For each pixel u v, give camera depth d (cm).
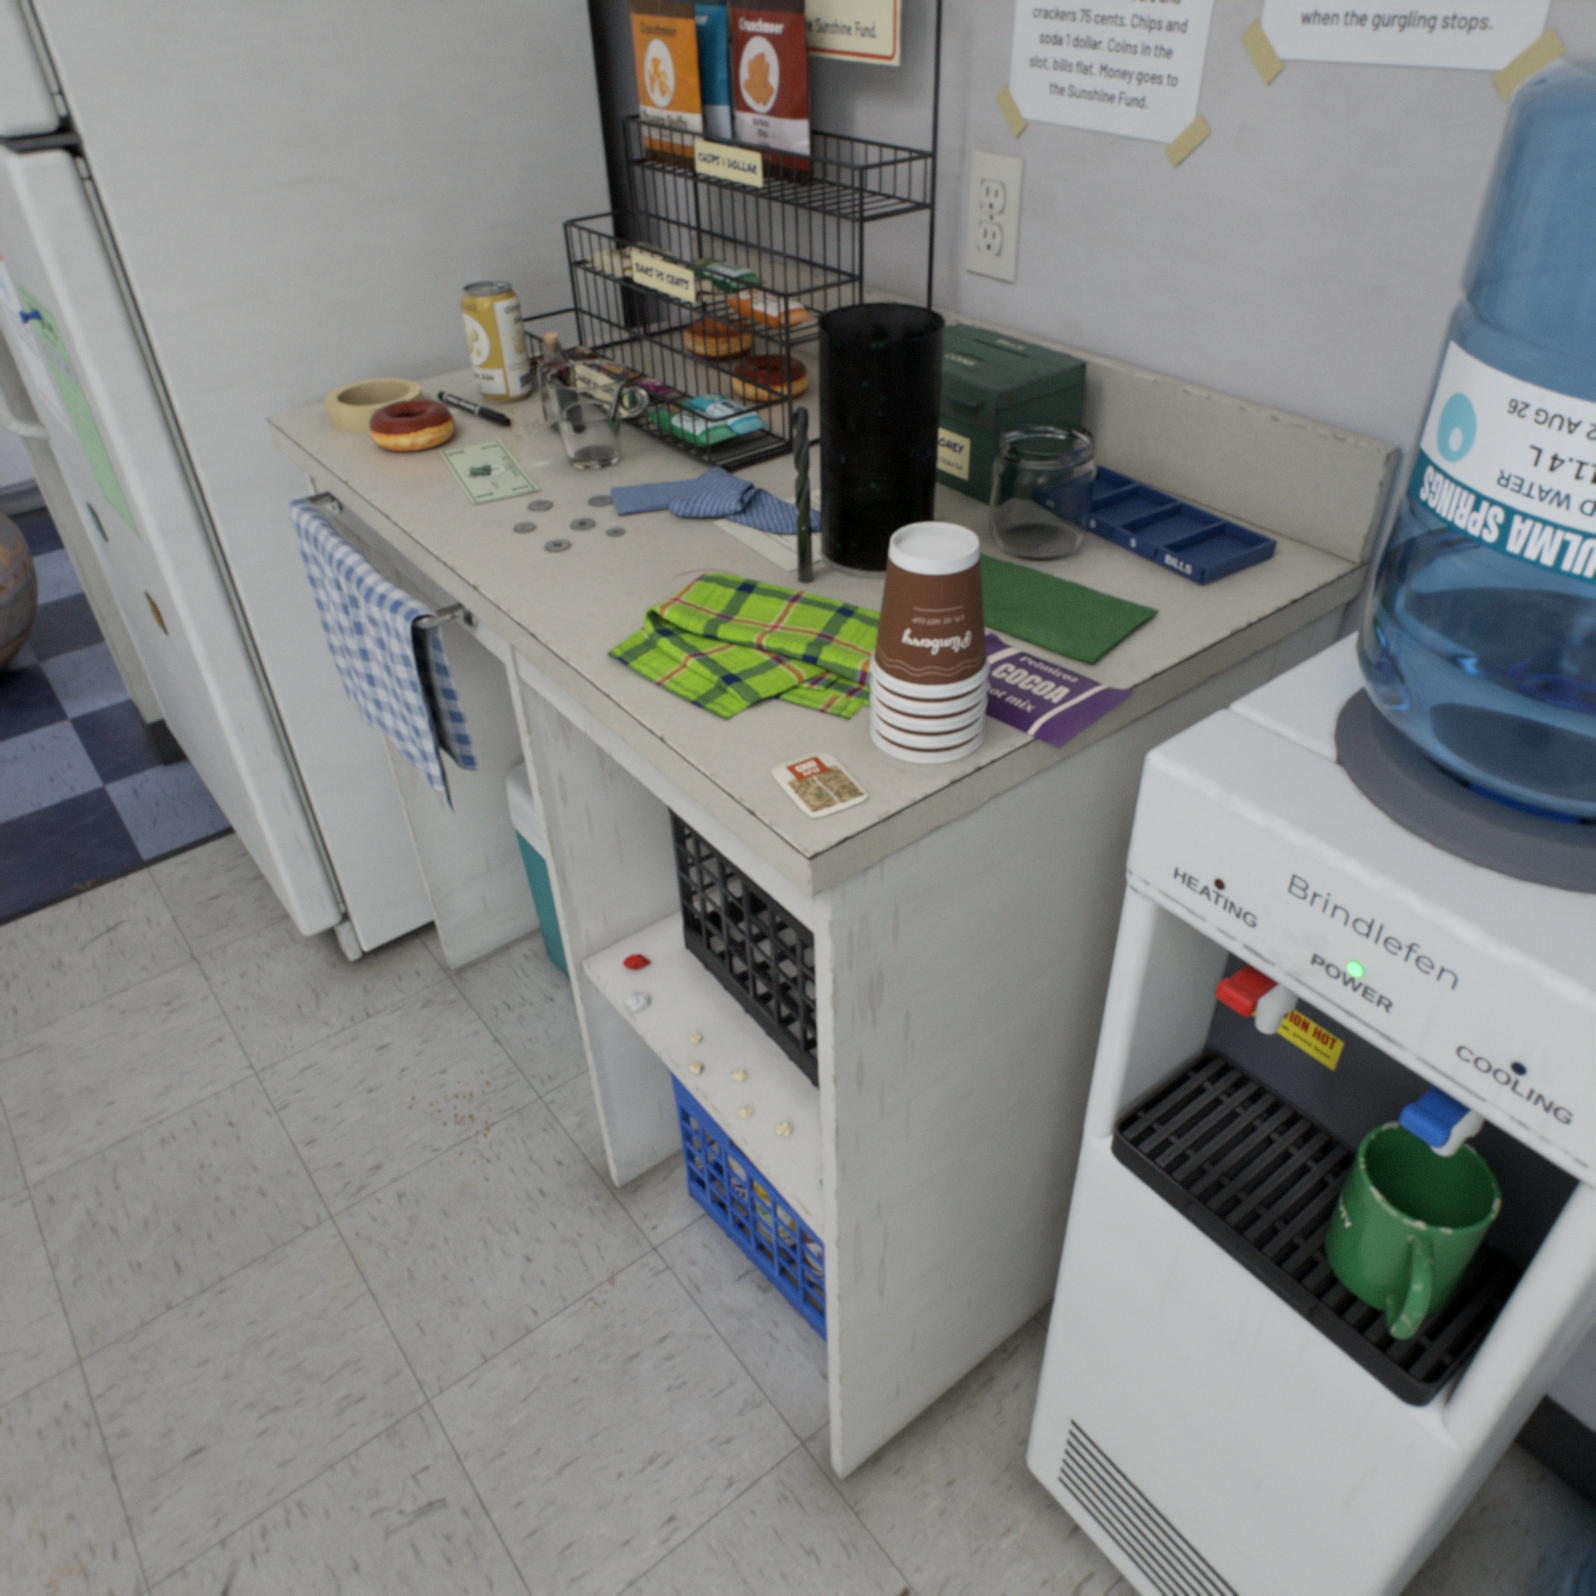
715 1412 135.9
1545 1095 59.9
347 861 181.8
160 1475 132.1
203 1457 133.5
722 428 124.3
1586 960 58.0
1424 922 61.6
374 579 119.0
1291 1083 90.7
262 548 152.3
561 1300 147.2
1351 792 68.9
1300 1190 85.2
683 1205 157.3
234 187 132.3
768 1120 116.8
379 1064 177.5
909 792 79.0
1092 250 114.8
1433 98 86.7
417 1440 134.3
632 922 137.1
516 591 102.9
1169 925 81.2
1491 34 82.2
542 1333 143.9
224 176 131.3
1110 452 119.2
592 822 126.2
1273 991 77.5
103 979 193.0
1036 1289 140.2
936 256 131.0
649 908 137.8
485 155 147.1
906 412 94.6
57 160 121.8
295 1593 122.6
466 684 169.3
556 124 150.6
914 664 77.4
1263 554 103.1
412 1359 141.8
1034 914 97.4
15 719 255.0
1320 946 67.7
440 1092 173.1
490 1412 136.6
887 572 76.7
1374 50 88.4
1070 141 112.0
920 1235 112.7
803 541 100.3
